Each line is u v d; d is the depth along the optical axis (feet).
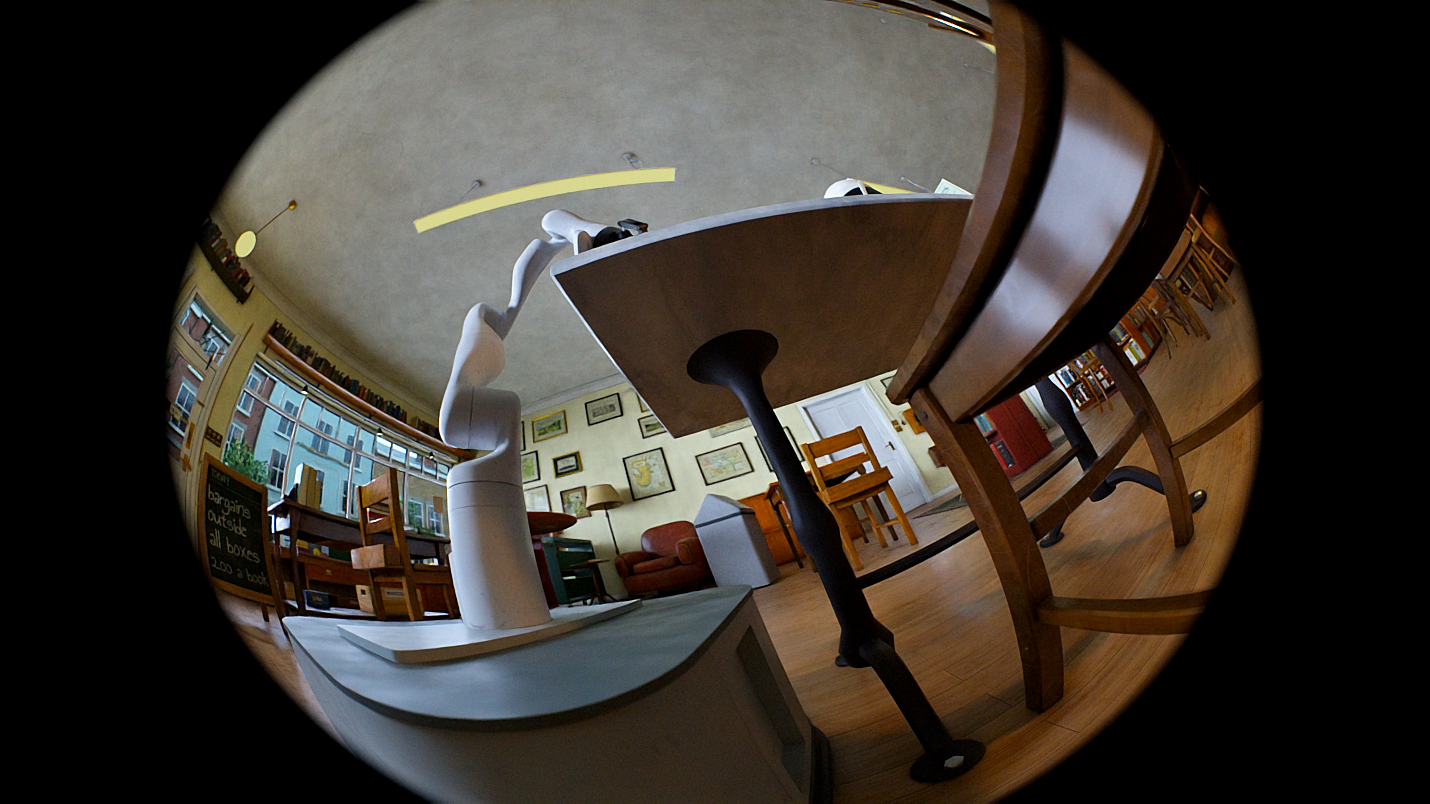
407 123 3.083
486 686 0.230
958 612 1.434
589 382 16.283
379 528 2.263
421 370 11.235
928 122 6.683
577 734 0.172
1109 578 0.573
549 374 14.717
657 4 2.310
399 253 6.564
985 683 0.560
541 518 4.405
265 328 3.709
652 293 1.306
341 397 7.801
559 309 11.534
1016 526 0.586
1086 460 1.186
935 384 0.790
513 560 0.829
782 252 1.281
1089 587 0.661
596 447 14.811
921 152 8.092
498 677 0.279
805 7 2.520
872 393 14.426
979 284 0.452
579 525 12.907
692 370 1.884
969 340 0.592
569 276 1.096
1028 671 0.347
